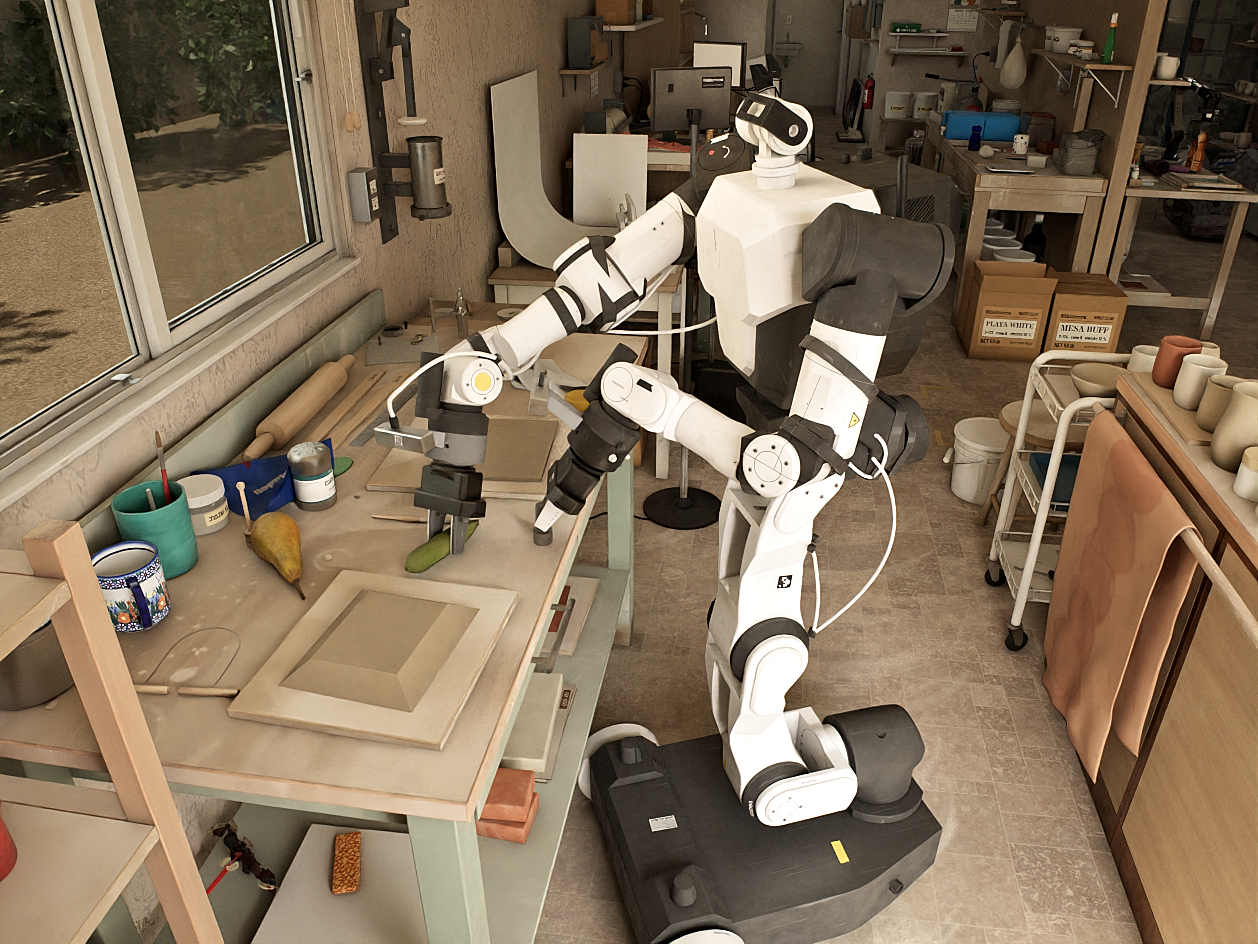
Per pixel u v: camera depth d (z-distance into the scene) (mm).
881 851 1769
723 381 3492
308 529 1462
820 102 13275
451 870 1081
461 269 2980
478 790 1015
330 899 1529
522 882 1607
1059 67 5390
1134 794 1871
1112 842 1959
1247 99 7231
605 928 1812
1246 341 4765
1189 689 1675
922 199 1223
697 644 2592
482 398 1323
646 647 2581
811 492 1407
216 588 1321
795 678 1580
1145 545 1707
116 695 898
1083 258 4668
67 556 819
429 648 1160
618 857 1789
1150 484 1736
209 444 1595
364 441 1736
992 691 2416
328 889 1546
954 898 1867
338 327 2056
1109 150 4500
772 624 1545
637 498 3312
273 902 1522
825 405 1116
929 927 1809
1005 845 1982
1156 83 4278
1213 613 1609
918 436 1460
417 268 2603
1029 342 4441
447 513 1356
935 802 2090
